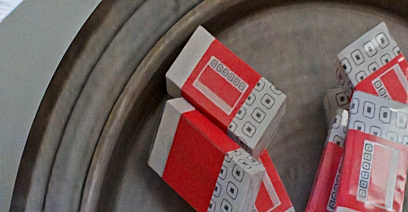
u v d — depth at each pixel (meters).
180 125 0.561
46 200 0.563
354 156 0.530
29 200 0.563
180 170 0.564
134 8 0.598
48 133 0.574
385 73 0.561
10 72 0.770
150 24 0.596
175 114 0.563
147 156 0.589
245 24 0.613
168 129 0.567
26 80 0.769
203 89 0.571
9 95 0.765
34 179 0.566
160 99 0.598
